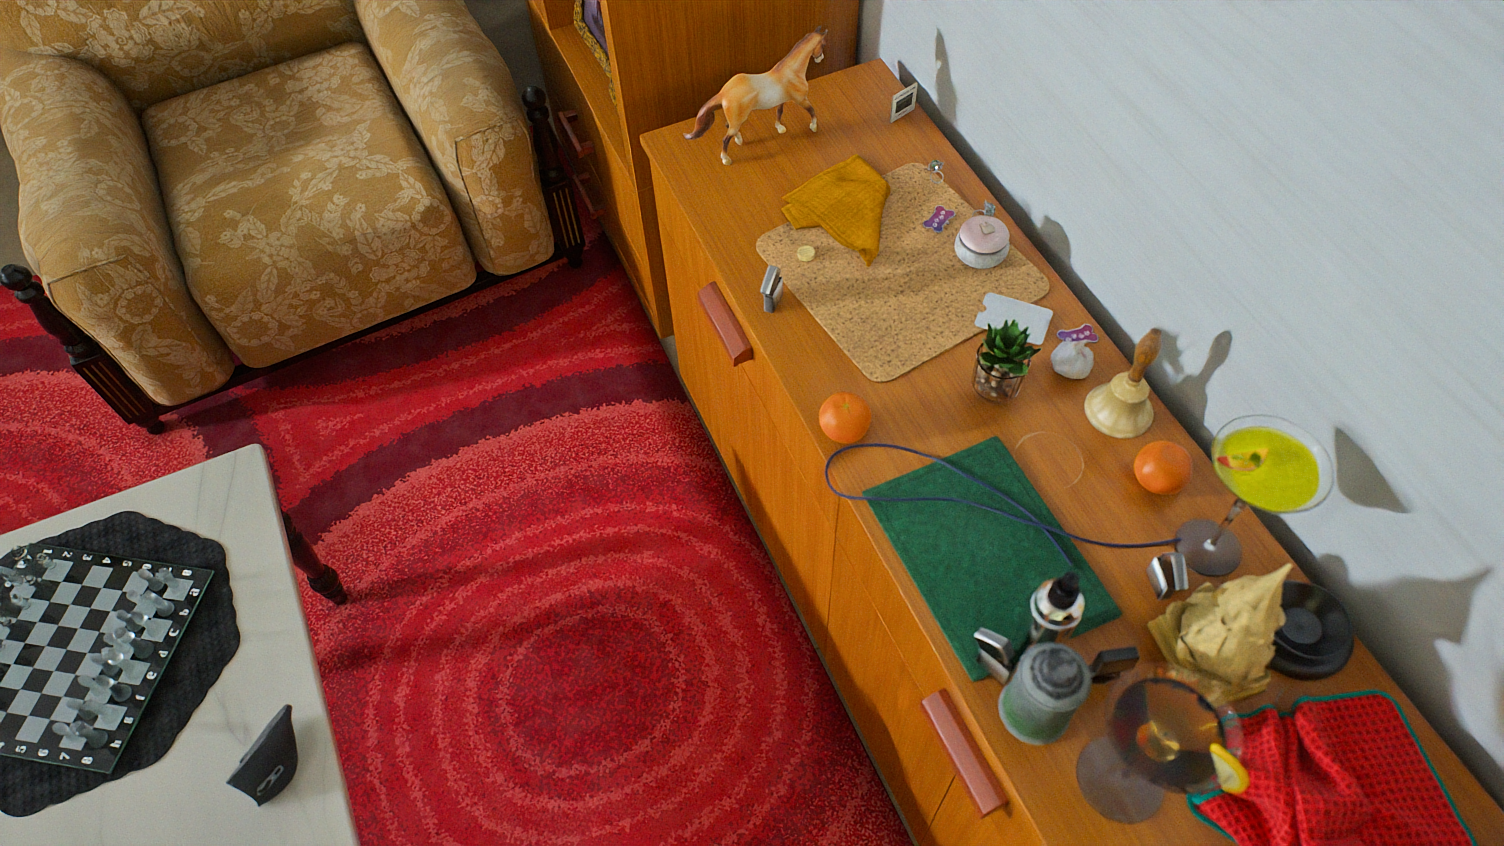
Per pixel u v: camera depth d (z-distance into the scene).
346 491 2.055
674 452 2.081
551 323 2.274
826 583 1.550
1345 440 1.081
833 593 1.531
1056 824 1.032
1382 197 0.934
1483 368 0.903
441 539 1.990
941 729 1.155
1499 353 0.884
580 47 2.079
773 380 1.404
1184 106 1.124
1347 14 0.902
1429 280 0.921
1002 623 1.144
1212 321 1.206
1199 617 1.055
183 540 1.495
